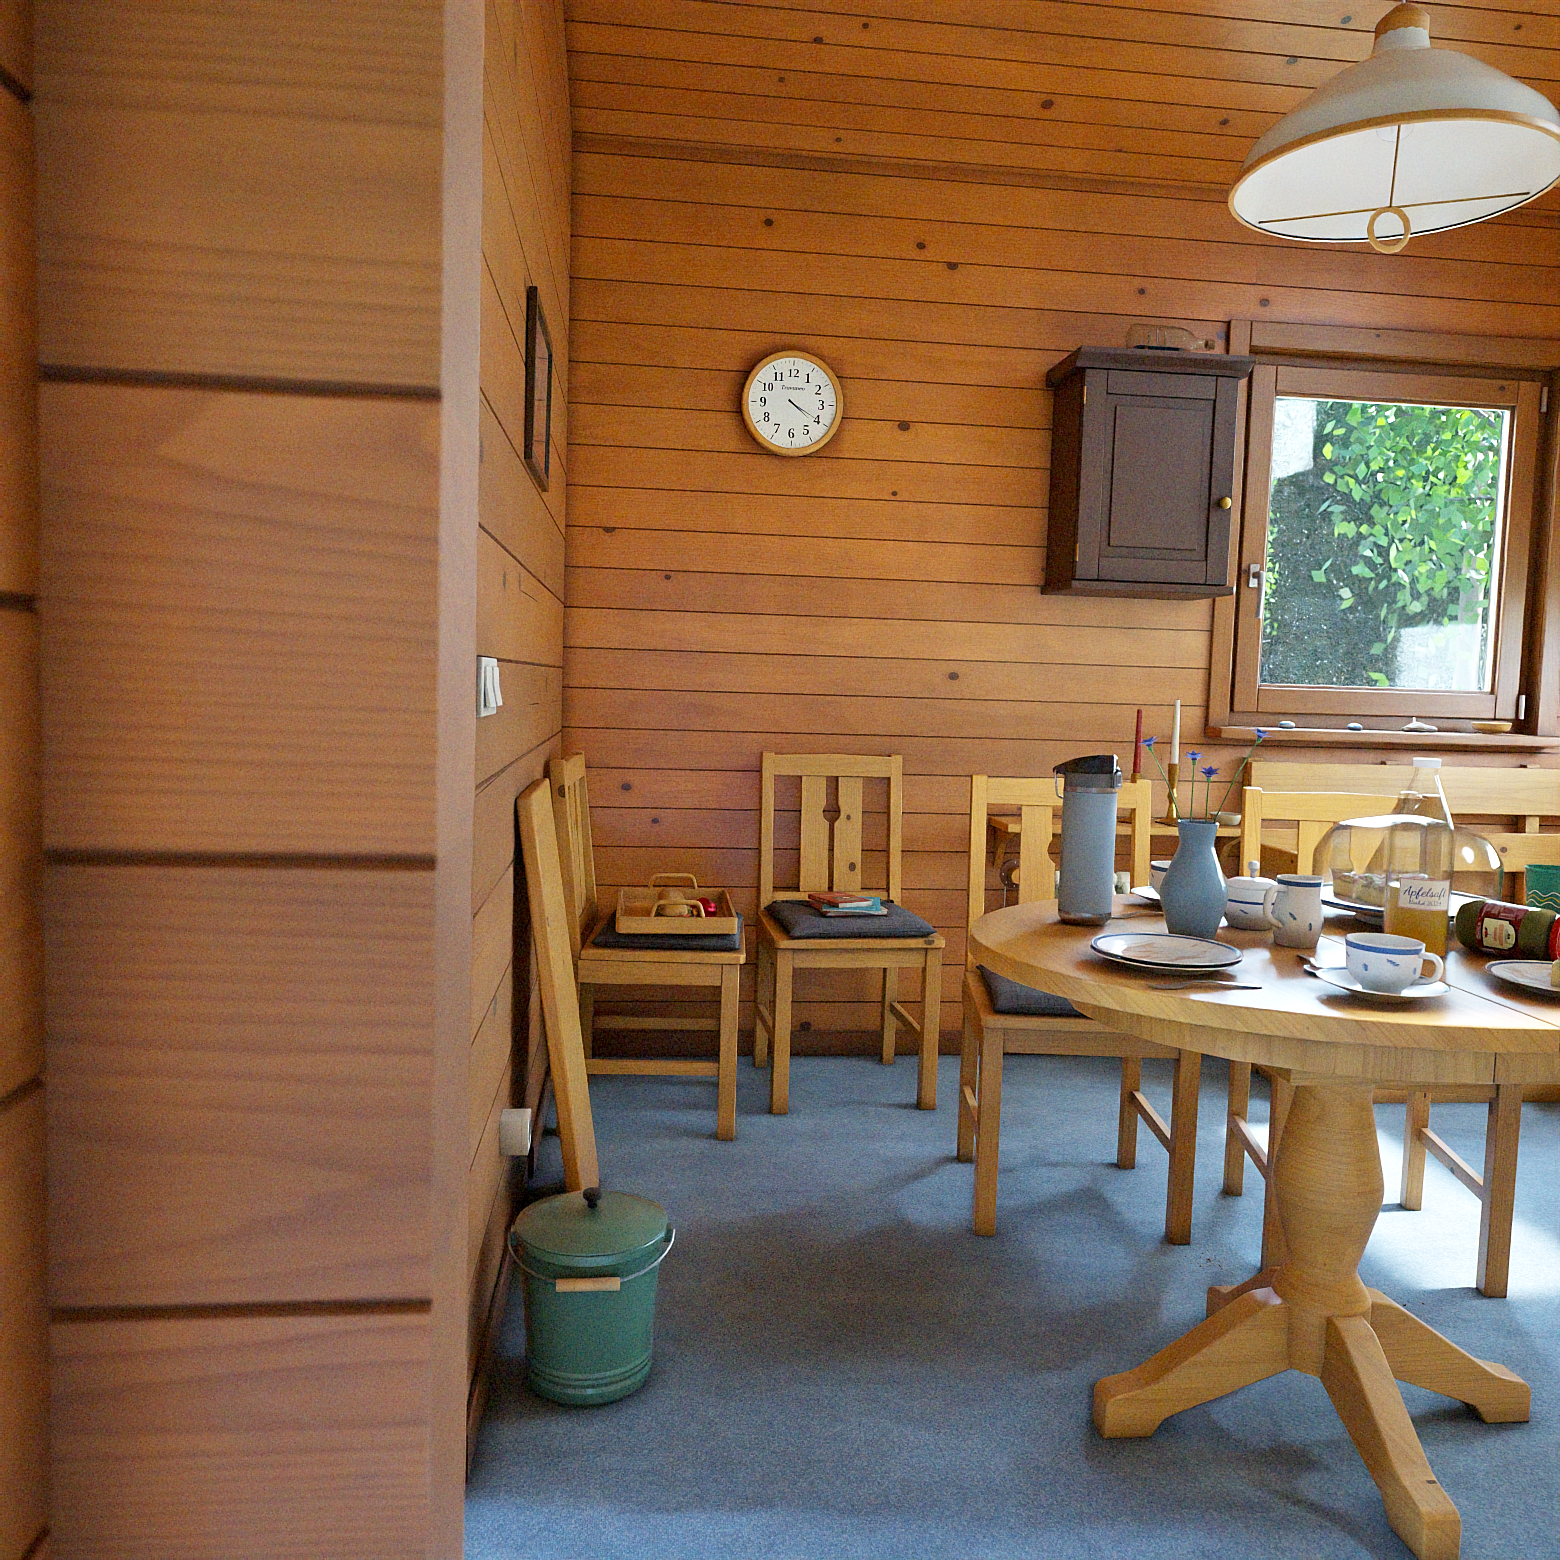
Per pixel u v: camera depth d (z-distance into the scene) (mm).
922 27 2947
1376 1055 1479
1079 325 3511
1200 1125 3095
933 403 3481
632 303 3369
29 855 444
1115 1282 2259
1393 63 1591
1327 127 1577
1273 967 1625
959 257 3458
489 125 1640
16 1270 441
